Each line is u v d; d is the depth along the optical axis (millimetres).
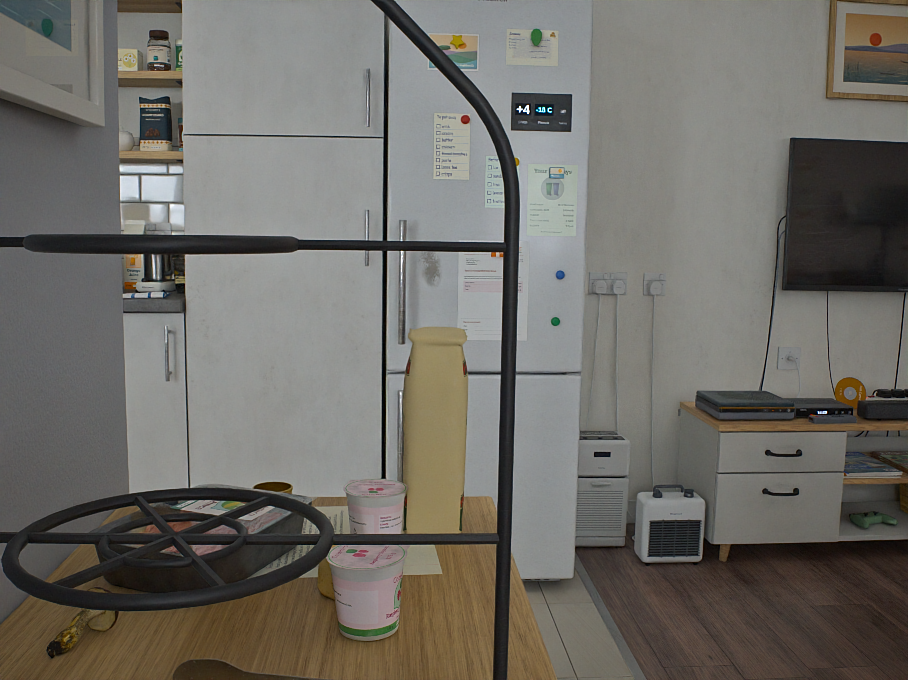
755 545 3149
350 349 2659
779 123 3233
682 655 2306
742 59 3194
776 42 3194
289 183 2585
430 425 881
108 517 948
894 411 2956
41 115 766
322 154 2580
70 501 847
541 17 2487
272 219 2596
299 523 859
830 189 3170
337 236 2614
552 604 2628
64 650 634
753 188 3258
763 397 3029
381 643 669
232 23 2517
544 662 642
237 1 2509
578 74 2514
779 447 2891
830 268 3208
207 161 2563
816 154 3150
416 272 2559
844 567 2935
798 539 2937
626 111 3193
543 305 2594
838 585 2779
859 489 3356
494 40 2488
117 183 986
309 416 2678
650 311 3294
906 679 2167
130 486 2672
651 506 2913
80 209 869
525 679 617
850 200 3180
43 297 779
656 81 3186
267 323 2634
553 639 2396
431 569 820
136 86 3056
